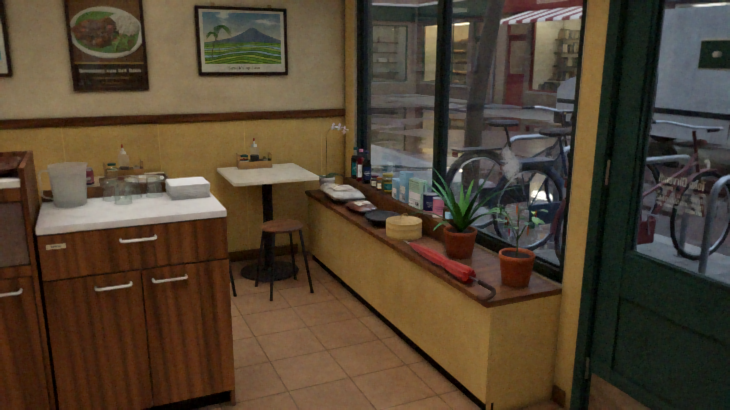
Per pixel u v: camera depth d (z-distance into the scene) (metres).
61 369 2.387
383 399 2.815
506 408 2.714
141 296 2.452
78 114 4.008
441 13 3.414
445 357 2.931
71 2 3.835
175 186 2.652
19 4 3.736
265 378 2.991
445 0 3.388
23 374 2.333
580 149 2.510
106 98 4.055
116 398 2.504
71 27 3.866
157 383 2.562
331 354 3.235
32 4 3.764
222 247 2.545
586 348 2.583
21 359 2.318
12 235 2.213
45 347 2.344
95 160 4.110
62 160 4.027
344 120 4.792
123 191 2.573
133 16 3.998
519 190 5.621
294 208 4.784
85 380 2.435
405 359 3.186
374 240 3.560
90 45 3.933
